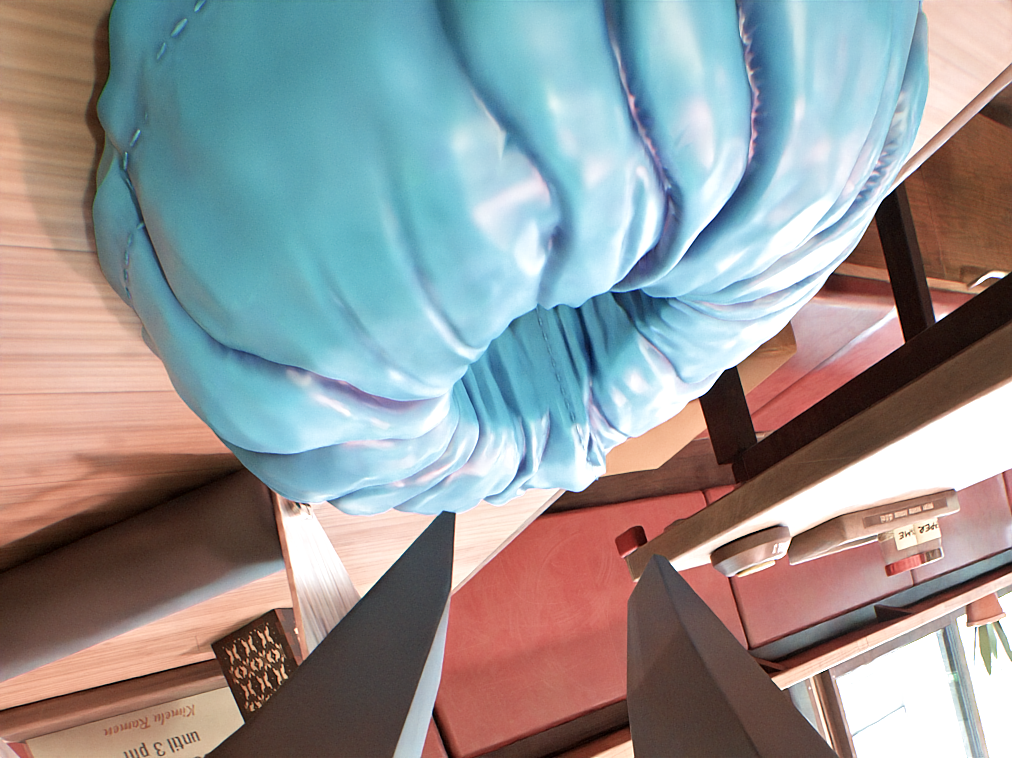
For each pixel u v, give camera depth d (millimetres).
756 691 61
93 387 101
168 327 69
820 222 71
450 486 114
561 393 116
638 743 79
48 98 61
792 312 108
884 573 1499
